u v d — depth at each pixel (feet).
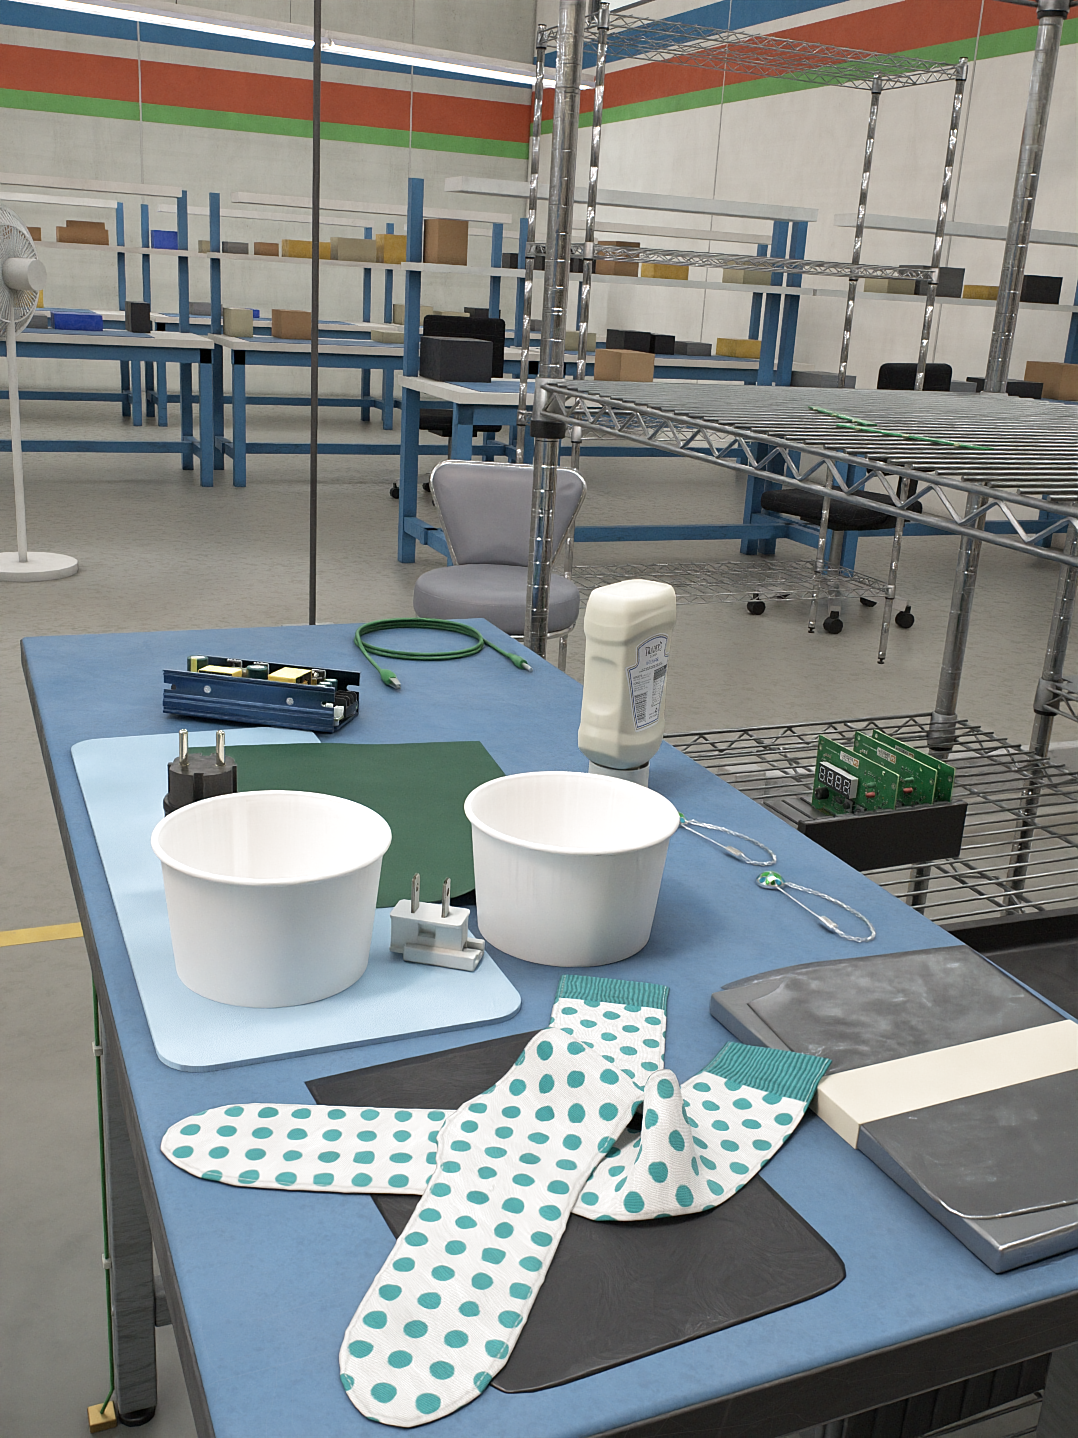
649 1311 1.558
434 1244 1.633
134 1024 2.075
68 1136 6.407
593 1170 1.781
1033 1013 2.192
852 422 3.814
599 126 12.171
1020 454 3.266
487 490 10.140
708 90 33.642
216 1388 1.417
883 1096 1.935
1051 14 4.927
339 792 3.005
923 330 14.185
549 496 4.714
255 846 2.377
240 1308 1.526
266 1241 1.633
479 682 3.929
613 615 2.910
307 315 26.012
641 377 19.261
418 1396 1.412
